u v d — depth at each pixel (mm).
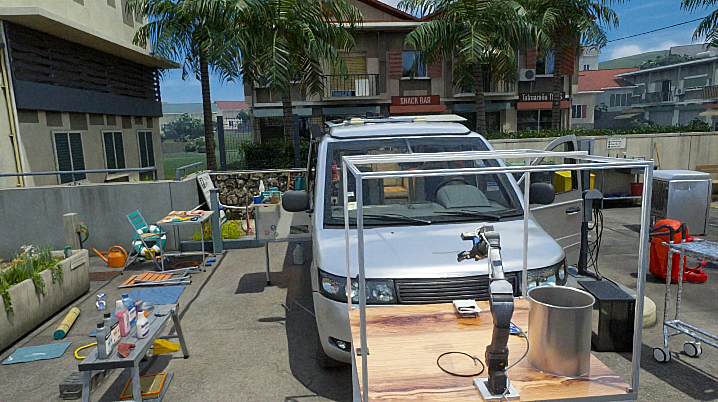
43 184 10216
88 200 7035
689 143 10144
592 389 1874
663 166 10174
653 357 3603
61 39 10825
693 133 10110
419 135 4529
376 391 1905
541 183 4067
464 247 3193
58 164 10713
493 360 1835
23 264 4690
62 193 6967
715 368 3423
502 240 3331
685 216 7168
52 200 6962
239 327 4390
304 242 7606
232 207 8822
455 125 4846
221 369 3626
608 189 10143
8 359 3867
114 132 13414
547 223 4427
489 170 1655
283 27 12466
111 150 13191
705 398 3064
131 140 14542
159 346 3909
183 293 5374
